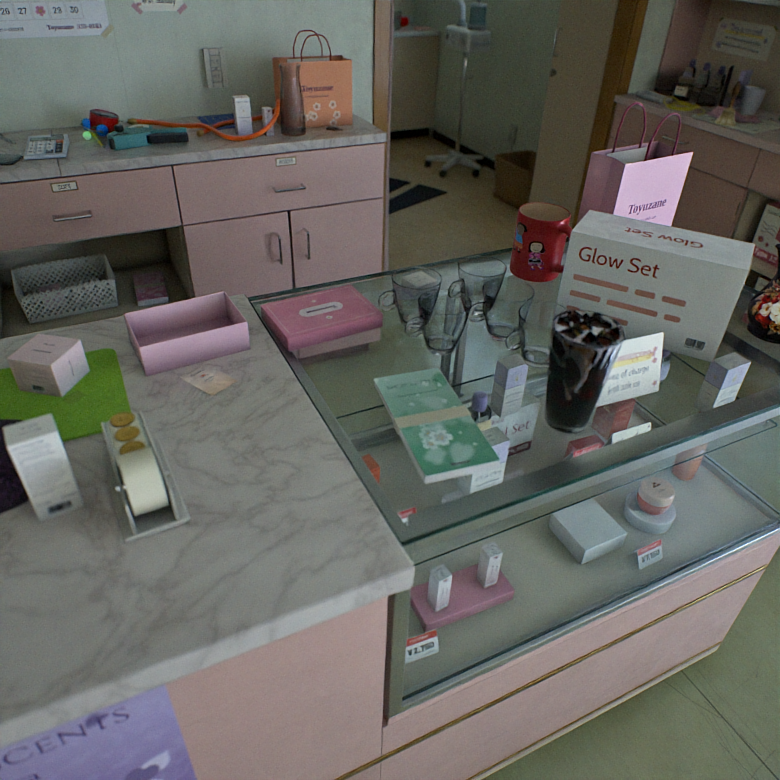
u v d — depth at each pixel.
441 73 5.037
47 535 0.686
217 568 0.658
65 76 1.986
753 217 2.597
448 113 5.084
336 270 2.321
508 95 4.359
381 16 2.293
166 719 0.688
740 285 0.920
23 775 0.634
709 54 2.949
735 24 2.803
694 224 2.745
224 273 2.135
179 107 2.177
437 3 4.854
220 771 0.803
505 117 4.446
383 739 0.965
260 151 1.962
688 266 0.942
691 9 2.852
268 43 2.189
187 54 2.100
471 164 4.545
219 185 1.967
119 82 2.059
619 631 1.156
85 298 2.085
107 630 0.597
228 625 0.605
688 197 2.739
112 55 2.010
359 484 0.762
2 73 1.912
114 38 1.988
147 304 2.165
